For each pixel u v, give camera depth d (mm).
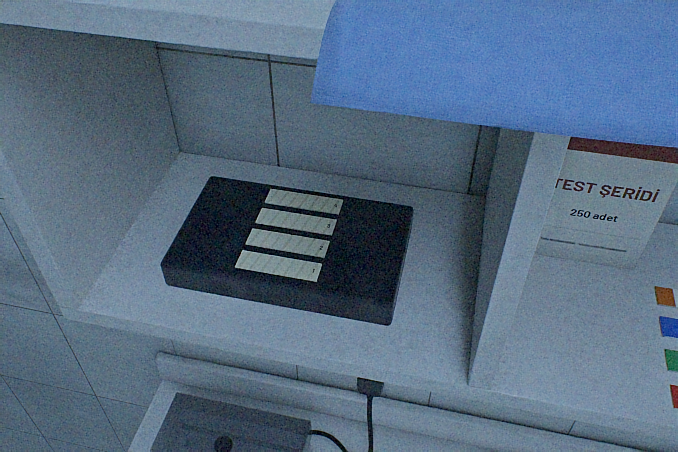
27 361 1149
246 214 576
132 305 541
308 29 305
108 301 544
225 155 684
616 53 279
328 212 576
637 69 274
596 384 485
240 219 572
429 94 286
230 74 609
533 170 333
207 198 592
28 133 442
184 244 550
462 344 511
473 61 285
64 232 503
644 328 521
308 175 660
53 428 1346
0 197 827
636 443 884
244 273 526
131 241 595
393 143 621
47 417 1311
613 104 273
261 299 535
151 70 599
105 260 571
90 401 1207
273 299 532
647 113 270
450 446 952
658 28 289
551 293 548
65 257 509
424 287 553
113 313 535
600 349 507
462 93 284
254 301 541
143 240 595
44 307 999
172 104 651
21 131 435
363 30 296
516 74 281
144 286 556
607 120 272
